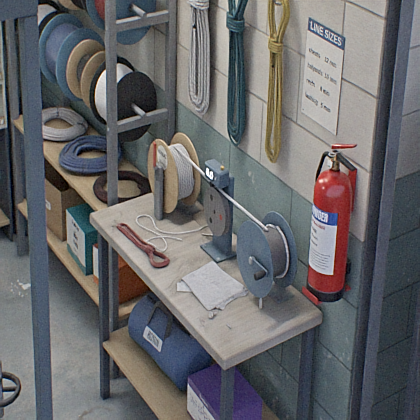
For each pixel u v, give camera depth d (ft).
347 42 10.768
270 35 11.707
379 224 10.902
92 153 16.227
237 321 11.777
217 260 12.861
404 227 12.960
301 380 12.381
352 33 10.669
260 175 12.757
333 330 11.958
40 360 10.510
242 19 12.278
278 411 13.418
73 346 15.966
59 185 17.875
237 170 13.230
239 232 12.058
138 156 15.795
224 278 12.476
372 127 10.655
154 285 12.397
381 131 10.692
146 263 12.776
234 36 12.442
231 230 12.867
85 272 15.858
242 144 13.004
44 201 9.893
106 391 14.850
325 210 10.812
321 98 11.327
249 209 13.140
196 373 13.097
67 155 15.789
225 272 12.679
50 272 17.775
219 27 12.987
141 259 12.852
